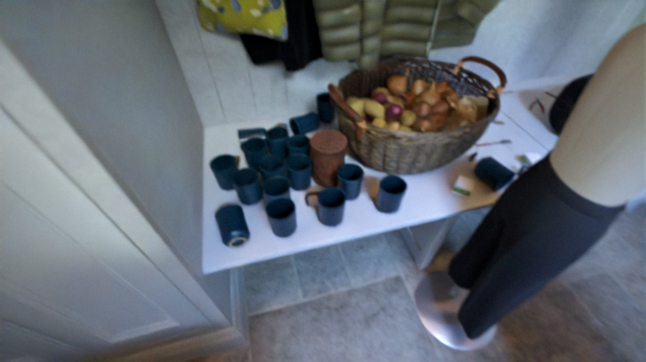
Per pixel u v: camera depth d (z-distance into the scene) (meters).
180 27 0.881
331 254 1.315
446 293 1.194
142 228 0.503
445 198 0.914
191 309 0.783
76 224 0.456
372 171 0.992
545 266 0.639
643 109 0.409
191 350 0.964
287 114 1.209
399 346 1.064
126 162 0.464
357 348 1.058
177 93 0.861
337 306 1.159
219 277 0.915
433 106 0.973
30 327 0.637
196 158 0.931
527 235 0.638
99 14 0.475
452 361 1.033
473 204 0.899
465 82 1.042
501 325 1.117
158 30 0.797
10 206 0.415
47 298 0.597
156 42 0.756
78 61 0.389
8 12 0.287
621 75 0.438
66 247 0.505
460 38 1.073
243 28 0.825
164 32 0.855
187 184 0.774
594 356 1.048
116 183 0.421
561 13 1.205
